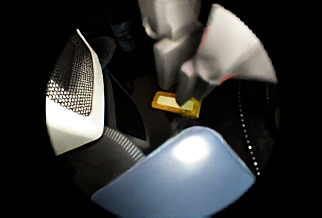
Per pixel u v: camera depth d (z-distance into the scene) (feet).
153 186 0.169
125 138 0.383
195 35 0.168
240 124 0.349
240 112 0.366
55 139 0.262
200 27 0.169
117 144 0.377
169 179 0.171
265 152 0.297
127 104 0.442
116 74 0.524
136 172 0.185
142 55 0.557
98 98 0.408
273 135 0.312
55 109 0.211
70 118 0.255
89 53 0.487
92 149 0.380
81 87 0.334
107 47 0.645
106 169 0.345
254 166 0.287
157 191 0.165
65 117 0.240
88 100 0.356
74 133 0.281
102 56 0.610
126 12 0.479
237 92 0.399
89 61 0.442
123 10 0.503
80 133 0.298
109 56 0.598
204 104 0.397
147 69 0.509
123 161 0.350
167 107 0.396
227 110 0.376
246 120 0.351
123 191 0.172
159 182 0.171
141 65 0.526
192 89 0.196
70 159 0.373
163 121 0.391
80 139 0.327
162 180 0.172
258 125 0.337
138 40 0.545
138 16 0.444
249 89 0.398
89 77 0.397
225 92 0.406
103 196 0.171
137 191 0.169
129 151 0.362
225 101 0.391
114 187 0.177
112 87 0.492
